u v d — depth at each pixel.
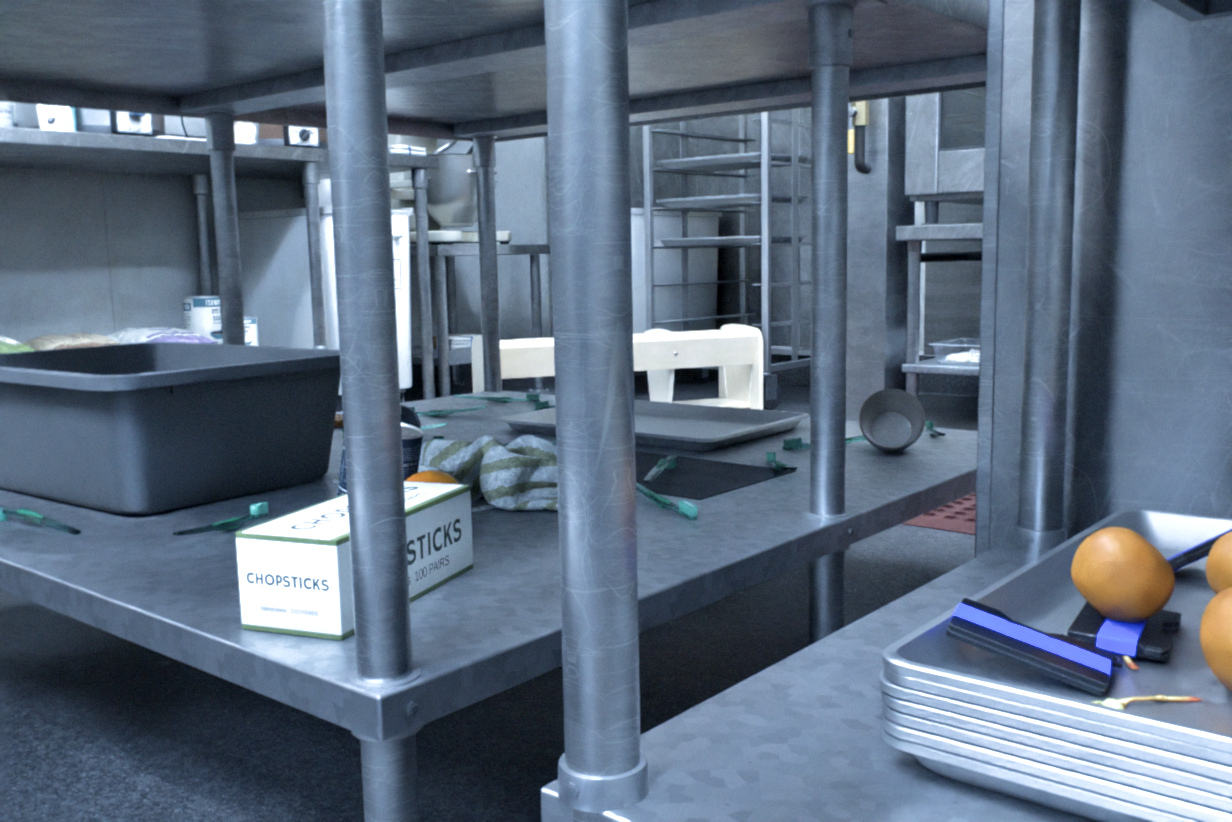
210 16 1.399
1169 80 1.067
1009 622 0.672
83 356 1.807
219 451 1.464
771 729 0.695
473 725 1.352
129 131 3.338
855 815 0.587
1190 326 1.080
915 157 3.436
